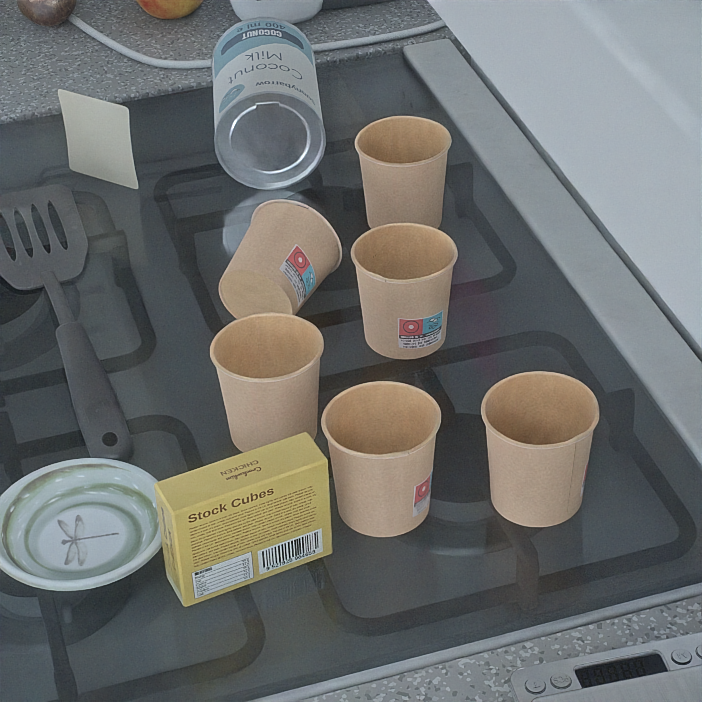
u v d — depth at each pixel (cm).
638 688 79.5
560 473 88.5
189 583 86.2
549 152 34.5
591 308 105.7
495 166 118.6
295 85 115.5
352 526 91.2
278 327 96.8
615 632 84.8
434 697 81.9
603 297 106.2
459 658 85.3
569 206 114.4
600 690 79.5
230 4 140.3
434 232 102.6
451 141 110.6
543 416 92.9
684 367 100.5
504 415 92.2
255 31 120.6
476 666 83.4
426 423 91.1
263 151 116.6
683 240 29.2
